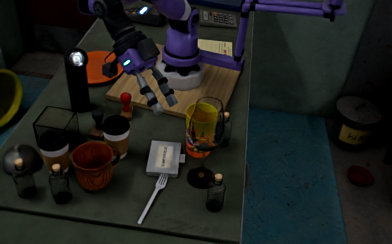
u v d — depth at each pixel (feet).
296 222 6.888
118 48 2.449
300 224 6.863
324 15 3.383
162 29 5.196
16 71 9.492
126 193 3.088
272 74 8.702
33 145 3.386
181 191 3.154
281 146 8.351
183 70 4.035
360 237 6.757
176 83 4.041
